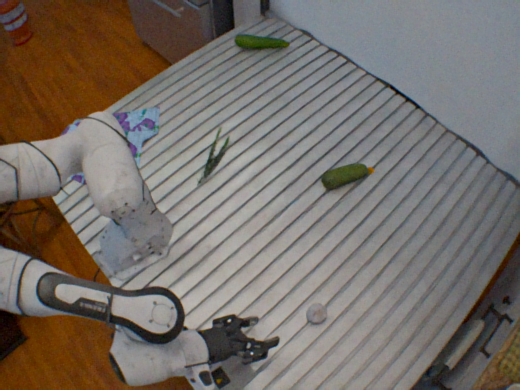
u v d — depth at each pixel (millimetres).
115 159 752
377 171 1194
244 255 1064
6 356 1638
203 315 981
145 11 2309
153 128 1277
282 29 1537
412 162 1211
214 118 1299
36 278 595
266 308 991
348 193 1170
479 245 1079
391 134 1266
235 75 1402
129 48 2747
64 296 590
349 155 1223
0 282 567
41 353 1667
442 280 1018
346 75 1412
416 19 1106
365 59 1382
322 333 969
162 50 2491
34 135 2353
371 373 901
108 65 2660
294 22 1530
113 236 984
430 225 1102
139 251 1009
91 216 1121
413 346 931
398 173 1191
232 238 1088
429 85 1238
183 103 1335
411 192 1171
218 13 1926
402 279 1023
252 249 1072
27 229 2010
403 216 1118
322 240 1097
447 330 947
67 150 725
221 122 1292
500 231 1087
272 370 911
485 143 1204
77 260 1926
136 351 682
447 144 1248
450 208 1129
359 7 1242
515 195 1149
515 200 1140
